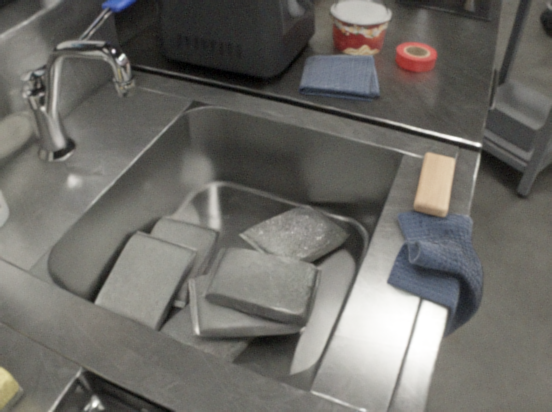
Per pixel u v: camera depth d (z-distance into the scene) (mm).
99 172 577
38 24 569
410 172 576
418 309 441
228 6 660
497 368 1289
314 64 742
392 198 544
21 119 591
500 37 2783
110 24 695
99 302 557
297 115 659
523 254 1583
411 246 461
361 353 408
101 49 456
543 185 1832
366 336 420
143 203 629
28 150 609
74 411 399
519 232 1655
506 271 1533
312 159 665
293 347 551
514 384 1251
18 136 594
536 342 1342
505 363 1298
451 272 464
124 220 599
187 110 670
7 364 395
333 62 745
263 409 373
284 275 552
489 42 834
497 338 1357
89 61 678
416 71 748
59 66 501
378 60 773
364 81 703
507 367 1289
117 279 572
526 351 1322
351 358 405
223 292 523
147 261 585
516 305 1437
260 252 583
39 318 430
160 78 732
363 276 467
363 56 745
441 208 497
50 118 560
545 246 1607
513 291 1475
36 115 551
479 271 475
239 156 713
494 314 1417
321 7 927
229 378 392
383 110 669
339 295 602
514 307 1432
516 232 1655
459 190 554
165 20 712
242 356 543
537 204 1755
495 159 1944
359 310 440
